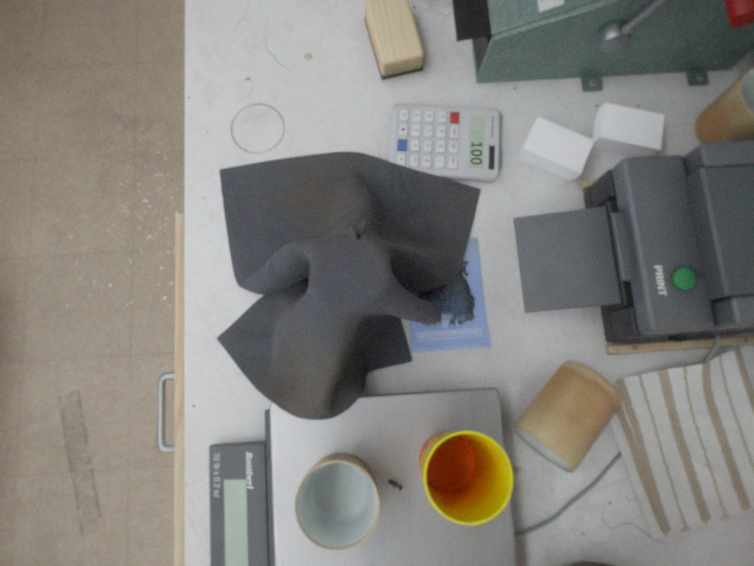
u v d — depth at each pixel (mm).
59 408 1579
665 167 646
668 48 741
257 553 629
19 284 1652
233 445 664
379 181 765
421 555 617
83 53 1810
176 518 689
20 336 1621
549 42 712
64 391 1589
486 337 724
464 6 723
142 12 1842
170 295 1647
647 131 747
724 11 672
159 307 1639
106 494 1532
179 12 1842
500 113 790
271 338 718
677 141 782
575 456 623
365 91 796
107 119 1762
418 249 711
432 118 769
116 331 1625
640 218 633
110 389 1590
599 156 777
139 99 1777
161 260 1669
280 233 750
